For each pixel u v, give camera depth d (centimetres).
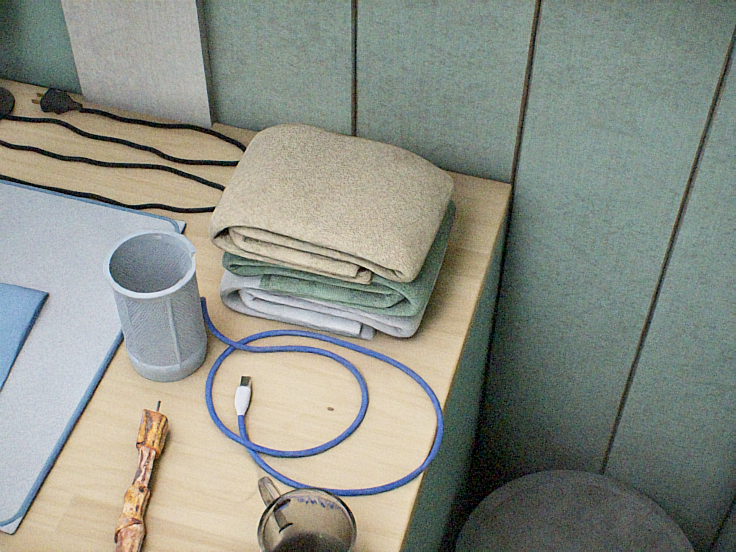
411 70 124.6
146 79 135.0
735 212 126.0
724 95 115.3
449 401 116.2
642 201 128.8
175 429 109.6
